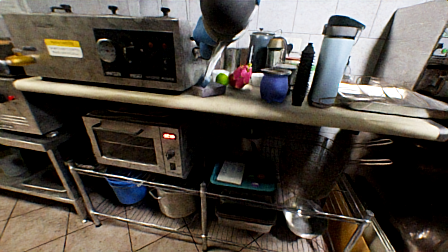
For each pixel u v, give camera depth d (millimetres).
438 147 594
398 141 766
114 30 516
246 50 1089
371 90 725
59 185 1067
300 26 989
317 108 556
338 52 474
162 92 609
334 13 937
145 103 582
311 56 487
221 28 253
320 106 546
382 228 792
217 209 910
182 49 522
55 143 825
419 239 618
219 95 617
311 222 1011
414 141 688
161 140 745
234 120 1310
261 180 851
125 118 758
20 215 1085
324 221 955
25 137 816
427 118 528
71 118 899
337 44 468
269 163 955
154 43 514
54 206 1157
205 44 415
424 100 598
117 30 515
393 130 486
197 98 573
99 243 974
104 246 962
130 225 1078
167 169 811
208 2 229
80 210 1022
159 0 1047
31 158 1271
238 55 872
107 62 564
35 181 1082
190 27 555
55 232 1009
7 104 734
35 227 1026
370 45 972
